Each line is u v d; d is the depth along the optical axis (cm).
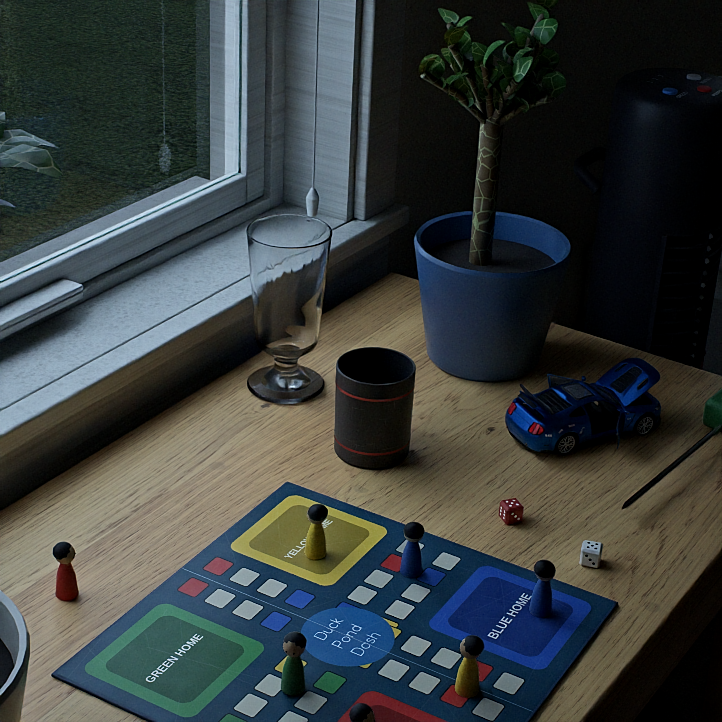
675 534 126.2
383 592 117.0
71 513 125.1
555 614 115.6
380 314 159.5
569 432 135.8
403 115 169.5
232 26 161.9
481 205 144.3
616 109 170.0
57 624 112.4
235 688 106.6
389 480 131.5
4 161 76.8
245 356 154.3
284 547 121.7
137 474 130.6
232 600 115.3
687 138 165.7
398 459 133.3
